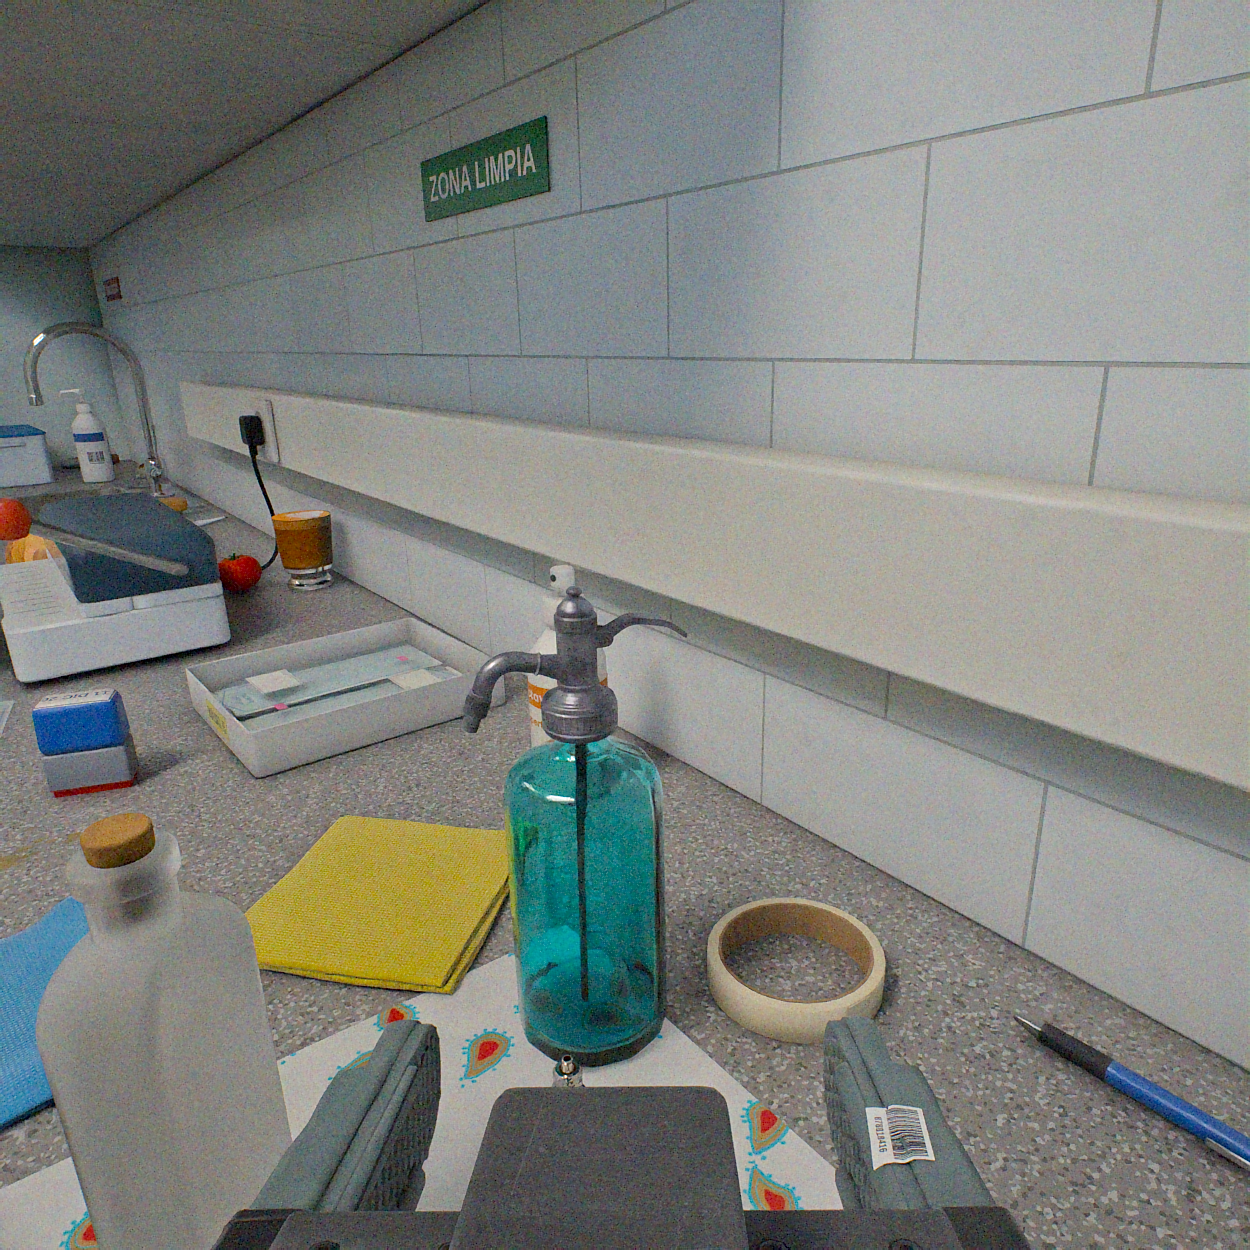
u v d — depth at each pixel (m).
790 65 0.482
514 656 0.369
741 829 0.607
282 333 1.261
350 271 1.020
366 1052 0.423
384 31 0.753
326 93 0.940
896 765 0.528
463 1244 0.092
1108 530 0.356
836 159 0.472
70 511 1.042
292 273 1.175
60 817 0.642
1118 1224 0.335
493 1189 0.101
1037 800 0.457
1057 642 0.383
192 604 0.946
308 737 0.707
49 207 1.677
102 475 2.178
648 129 0.581
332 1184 0.151
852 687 0.542
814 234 0.493
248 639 1.015
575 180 0.653
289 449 1.204
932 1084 0.399
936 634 0.432
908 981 0.462
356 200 0.966
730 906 0.526
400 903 0.521
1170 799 0.403
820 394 0.514
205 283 1.532
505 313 0.770
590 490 0.645
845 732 0.555
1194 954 0.409
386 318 0.969
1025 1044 0.420
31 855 0.595
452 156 0.780
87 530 0.934
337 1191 0.149
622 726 0.762
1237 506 0.347
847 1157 0.189
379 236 0.939
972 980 0.462
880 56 0.439
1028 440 0.420
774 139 0.501
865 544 0.455
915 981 0.462
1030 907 0.474
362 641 0.917
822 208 0.485
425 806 0.646
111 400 2.575
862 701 0.538
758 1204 0.345
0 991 0.462
